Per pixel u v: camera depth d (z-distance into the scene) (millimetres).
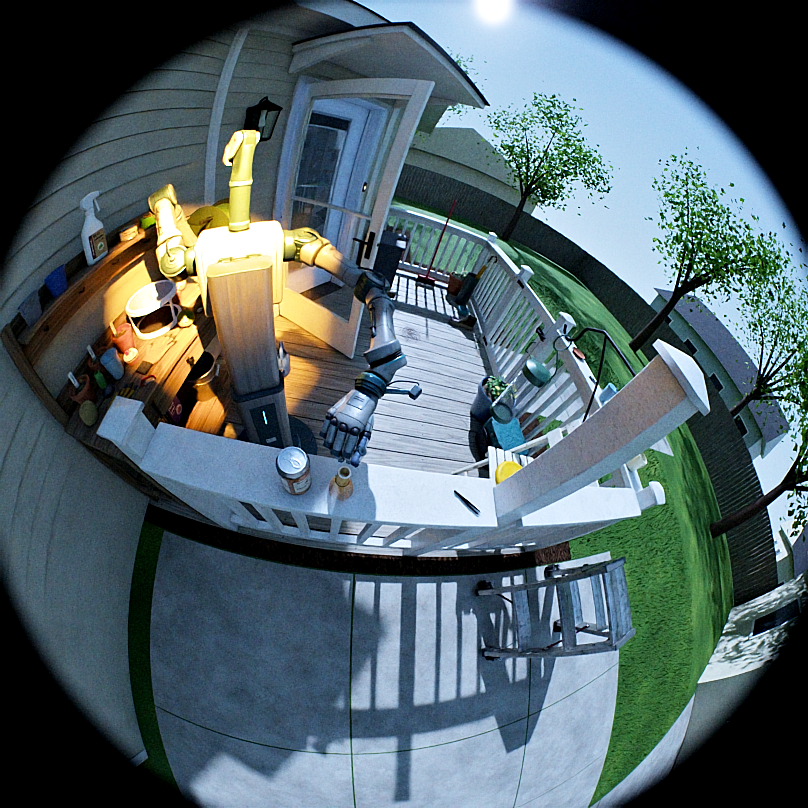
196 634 730
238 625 861
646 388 290
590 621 1329
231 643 787
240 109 465
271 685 724
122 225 362
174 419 1055
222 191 876
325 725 659
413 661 1010
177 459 455
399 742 668
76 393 372
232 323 561
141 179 319
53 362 274
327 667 883
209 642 737
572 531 1224
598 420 385
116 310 562
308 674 830
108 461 615
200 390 1131
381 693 859
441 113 1721
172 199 363
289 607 1015
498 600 1326
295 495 519
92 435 409
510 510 588
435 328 2735
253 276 493
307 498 524
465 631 1172
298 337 2056
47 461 269
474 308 3192
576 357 1431
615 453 343
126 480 743
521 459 1431
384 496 582
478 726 783
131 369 578
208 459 487
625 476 954
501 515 619
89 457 524
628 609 707
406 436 1823
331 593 1127
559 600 904
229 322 553
